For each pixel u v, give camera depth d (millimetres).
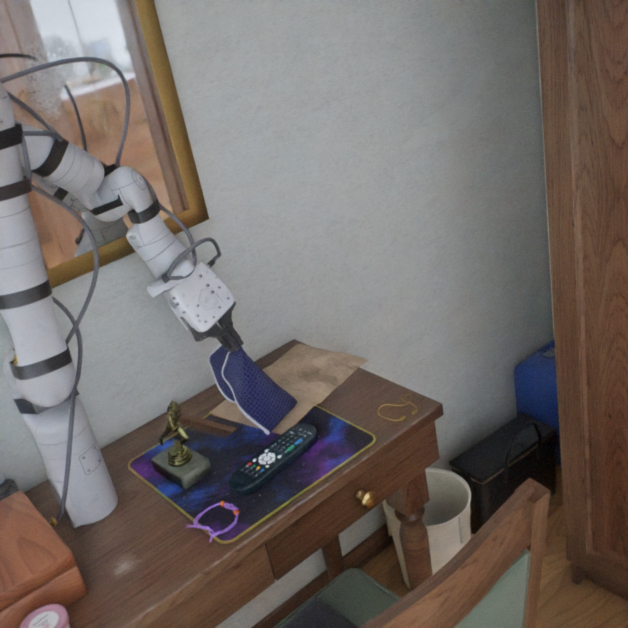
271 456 1451
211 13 1544
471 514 2242
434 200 2069
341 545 2178
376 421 1530
